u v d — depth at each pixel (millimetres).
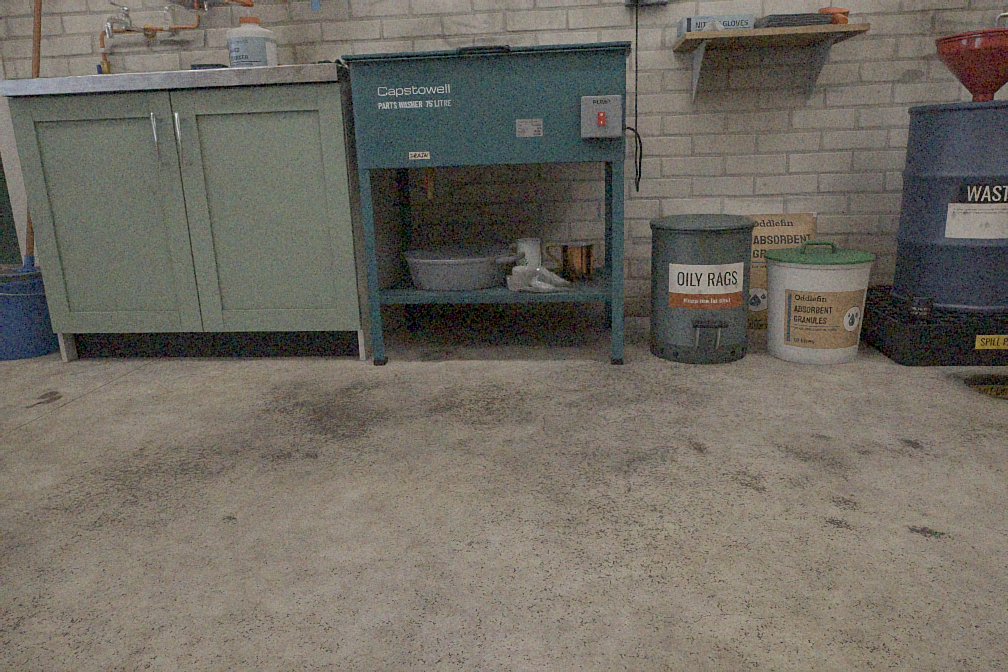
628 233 2642
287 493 1367
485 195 2656
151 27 2585
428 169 2124
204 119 2099
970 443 1484
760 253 2406
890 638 911
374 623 975
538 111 1955
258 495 1363
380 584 1064
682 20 2309
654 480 1368
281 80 2022
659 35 2463
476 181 2650
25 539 1230
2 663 922
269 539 1202
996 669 851
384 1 2524
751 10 2414
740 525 1195
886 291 2402
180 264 2210
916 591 1004
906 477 1344
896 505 1242
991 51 1878
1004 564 1060
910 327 1963
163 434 1689
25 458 1577
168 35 2626
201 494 1375
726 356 2089
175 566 1131
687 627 945
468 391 1921
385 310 2491
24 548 1201
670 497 1299
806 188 2539
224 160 2124
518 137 1977
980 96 1987
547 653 905
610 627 950
